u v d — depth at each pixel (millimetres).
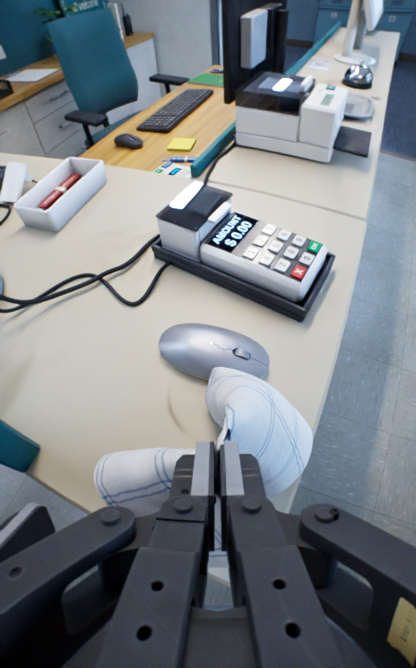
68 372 327
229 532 82
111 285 391
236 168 529
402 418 1226
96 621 67
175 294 379
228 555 84
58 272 408
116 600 72
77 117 1362
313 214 455
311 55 952
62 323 362
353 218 450
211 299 373
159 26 2242
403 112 2950
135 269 404
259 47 808
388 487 1082
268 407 191
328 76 839
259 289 351
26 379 323
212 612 54
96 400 309
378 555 63
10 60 1760
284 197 481
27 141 1700
